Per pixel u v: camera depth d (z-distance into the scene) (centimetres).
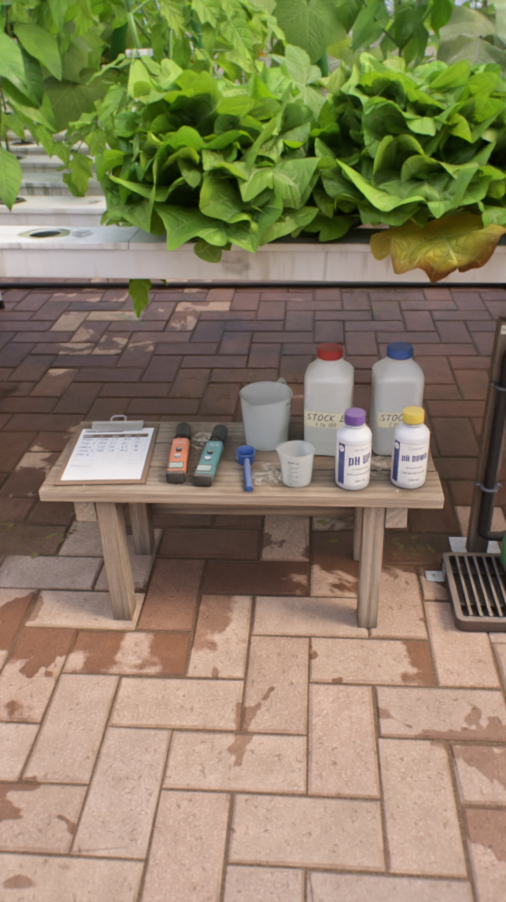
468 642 137.8
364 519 129.1
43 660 136.7
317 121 116.5
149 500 129.6
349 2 157.3
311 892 99.5
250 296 308.8
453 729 121.1
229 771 115.7
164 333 275.7
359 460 124.4
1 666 136.2
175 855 104.3
